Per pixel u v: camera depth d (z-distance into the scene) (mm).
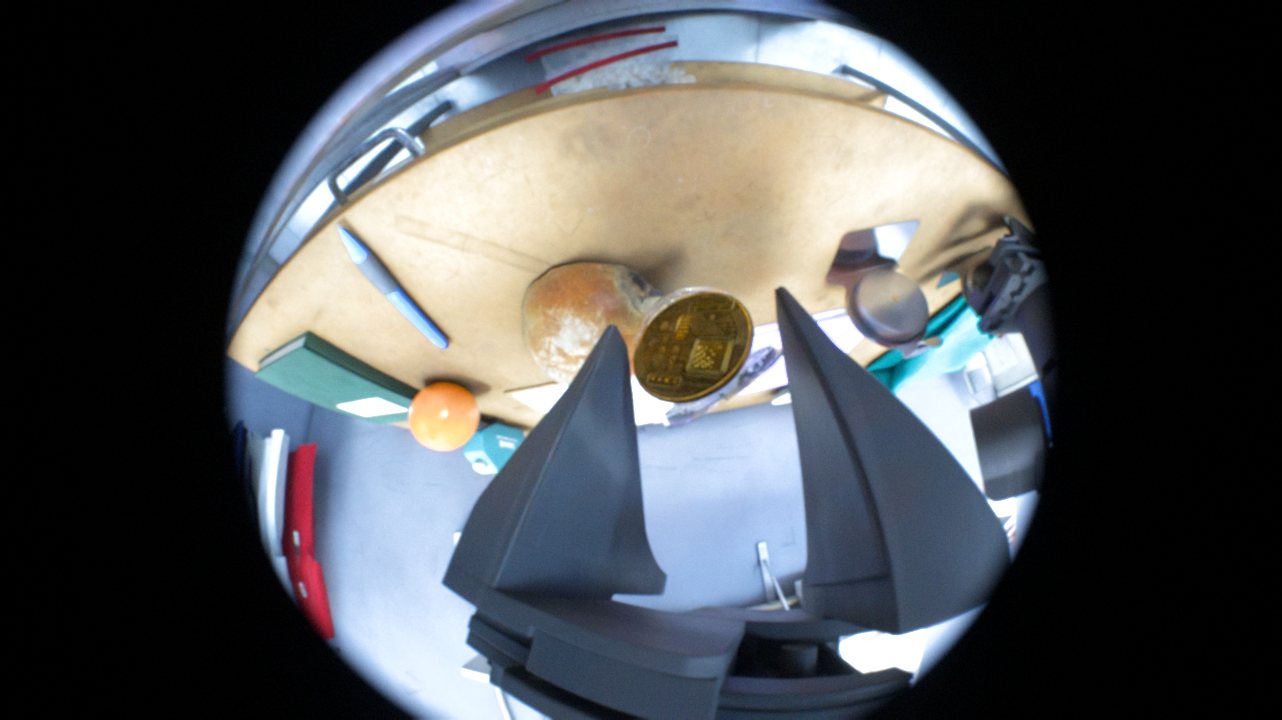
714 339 71
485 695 366
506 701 363
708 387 65
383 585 494
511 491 52
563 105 74
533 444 61
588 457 67
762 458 572
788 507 522
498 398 328
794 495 531
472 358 225
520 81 456
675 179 107
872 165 95
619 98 72
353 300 126
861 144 85
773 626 50
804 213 128
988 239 128
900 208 119
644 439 619
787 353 66
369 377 195
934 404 555
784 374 383
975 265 147
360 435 700
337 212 81
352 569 507
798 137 87
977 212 105
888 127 73
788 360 67
